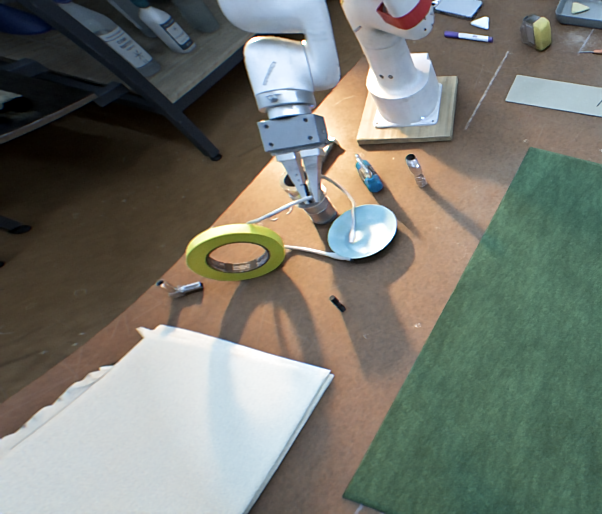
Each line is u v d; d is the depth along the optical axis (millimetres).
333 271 909
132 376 801
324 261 920
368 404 780
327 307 870
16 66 1945
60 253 1990
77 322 1840
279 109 790
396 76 1011
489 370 804
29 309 1873
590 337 834
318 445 749
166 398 781
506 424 759
